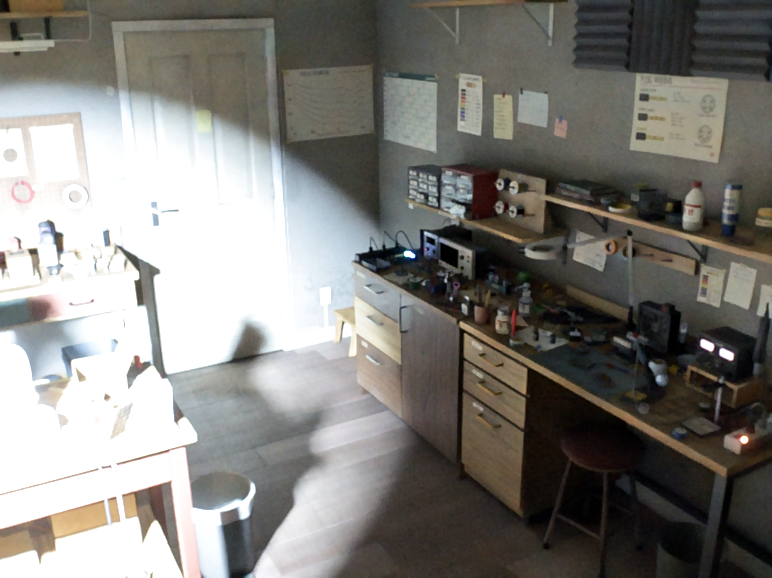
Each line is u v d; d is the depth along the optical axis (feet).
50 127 12.619
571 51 10.520
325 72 14.862
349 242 16.196
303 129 14.968
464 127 13.075
